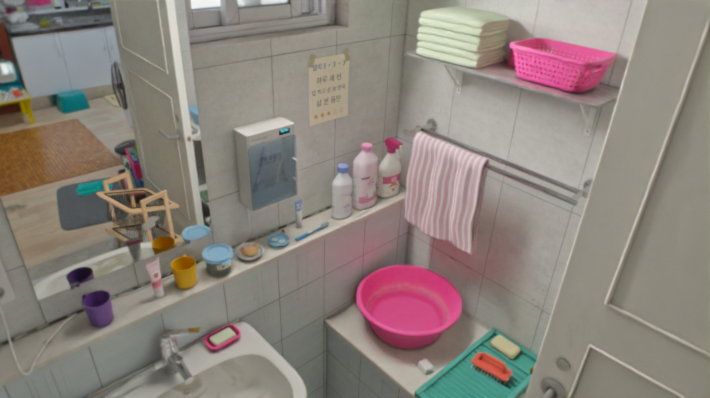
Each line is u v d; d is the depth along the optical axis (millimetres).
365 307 1916
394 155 1913
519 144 1594
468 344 1877
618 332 1016
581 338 1086
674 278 899
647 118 845
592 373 1094
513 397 1642
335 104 1702
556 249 1614
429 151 1689
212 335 1552
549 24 1397
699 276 867
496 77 1352
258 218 1671
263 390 1537
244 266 1561
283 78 1515
